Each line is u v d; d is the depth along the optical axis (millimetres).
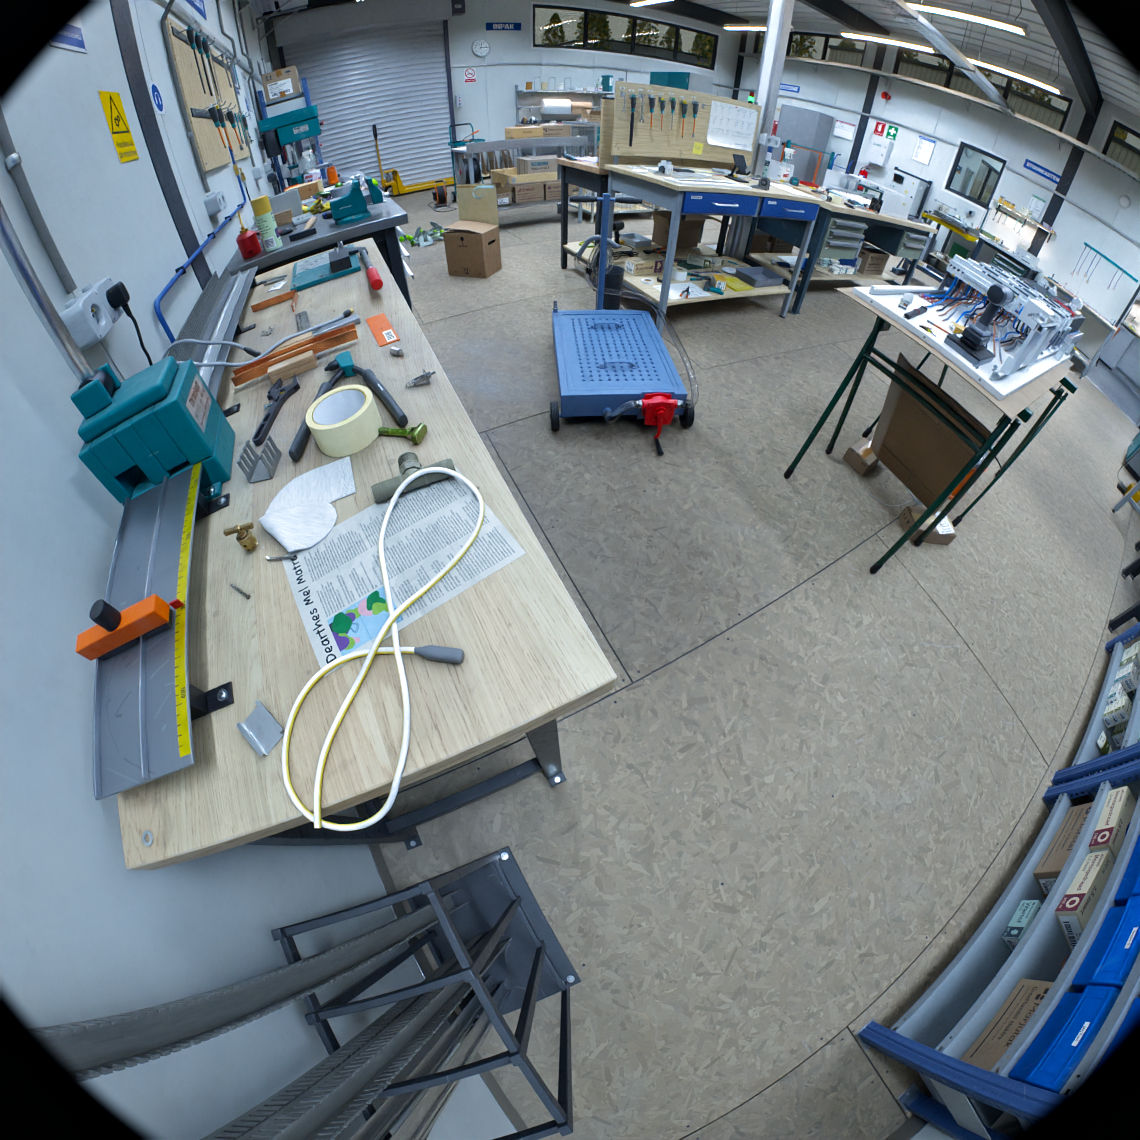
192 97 746
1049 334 802
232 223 1311
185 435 421
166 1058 127
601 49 4714
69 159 271
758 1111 503
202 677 348
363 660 375
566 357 1859
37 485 293
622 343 1959
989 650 1262
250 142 1492
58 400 341
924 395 1209
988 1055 303
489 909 851
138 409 368
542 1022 691
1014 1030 312
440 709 354
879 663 1252
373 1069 263
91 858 208
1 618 206
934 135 3577
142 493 429
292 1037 286
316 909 537
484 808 1011
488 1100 499
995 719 1104
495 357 2179
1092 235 2434
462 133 5211
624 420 1889
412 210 4471
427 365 653
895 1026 546
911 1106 400
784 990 716
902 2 1260
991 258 3953
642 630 1321
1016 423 893
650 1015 703
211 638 373
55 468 330
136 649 307
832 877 886
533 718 354
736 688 1216
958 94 2752
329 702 349
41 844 159
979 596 1403
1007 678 1190
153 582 352
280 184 2578
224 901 358
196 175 894
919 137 3800
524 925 833
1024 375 910
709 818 1004
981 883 795
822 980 718
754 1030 657
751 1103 522
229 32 1111
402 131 4744
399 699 356
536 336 2317
